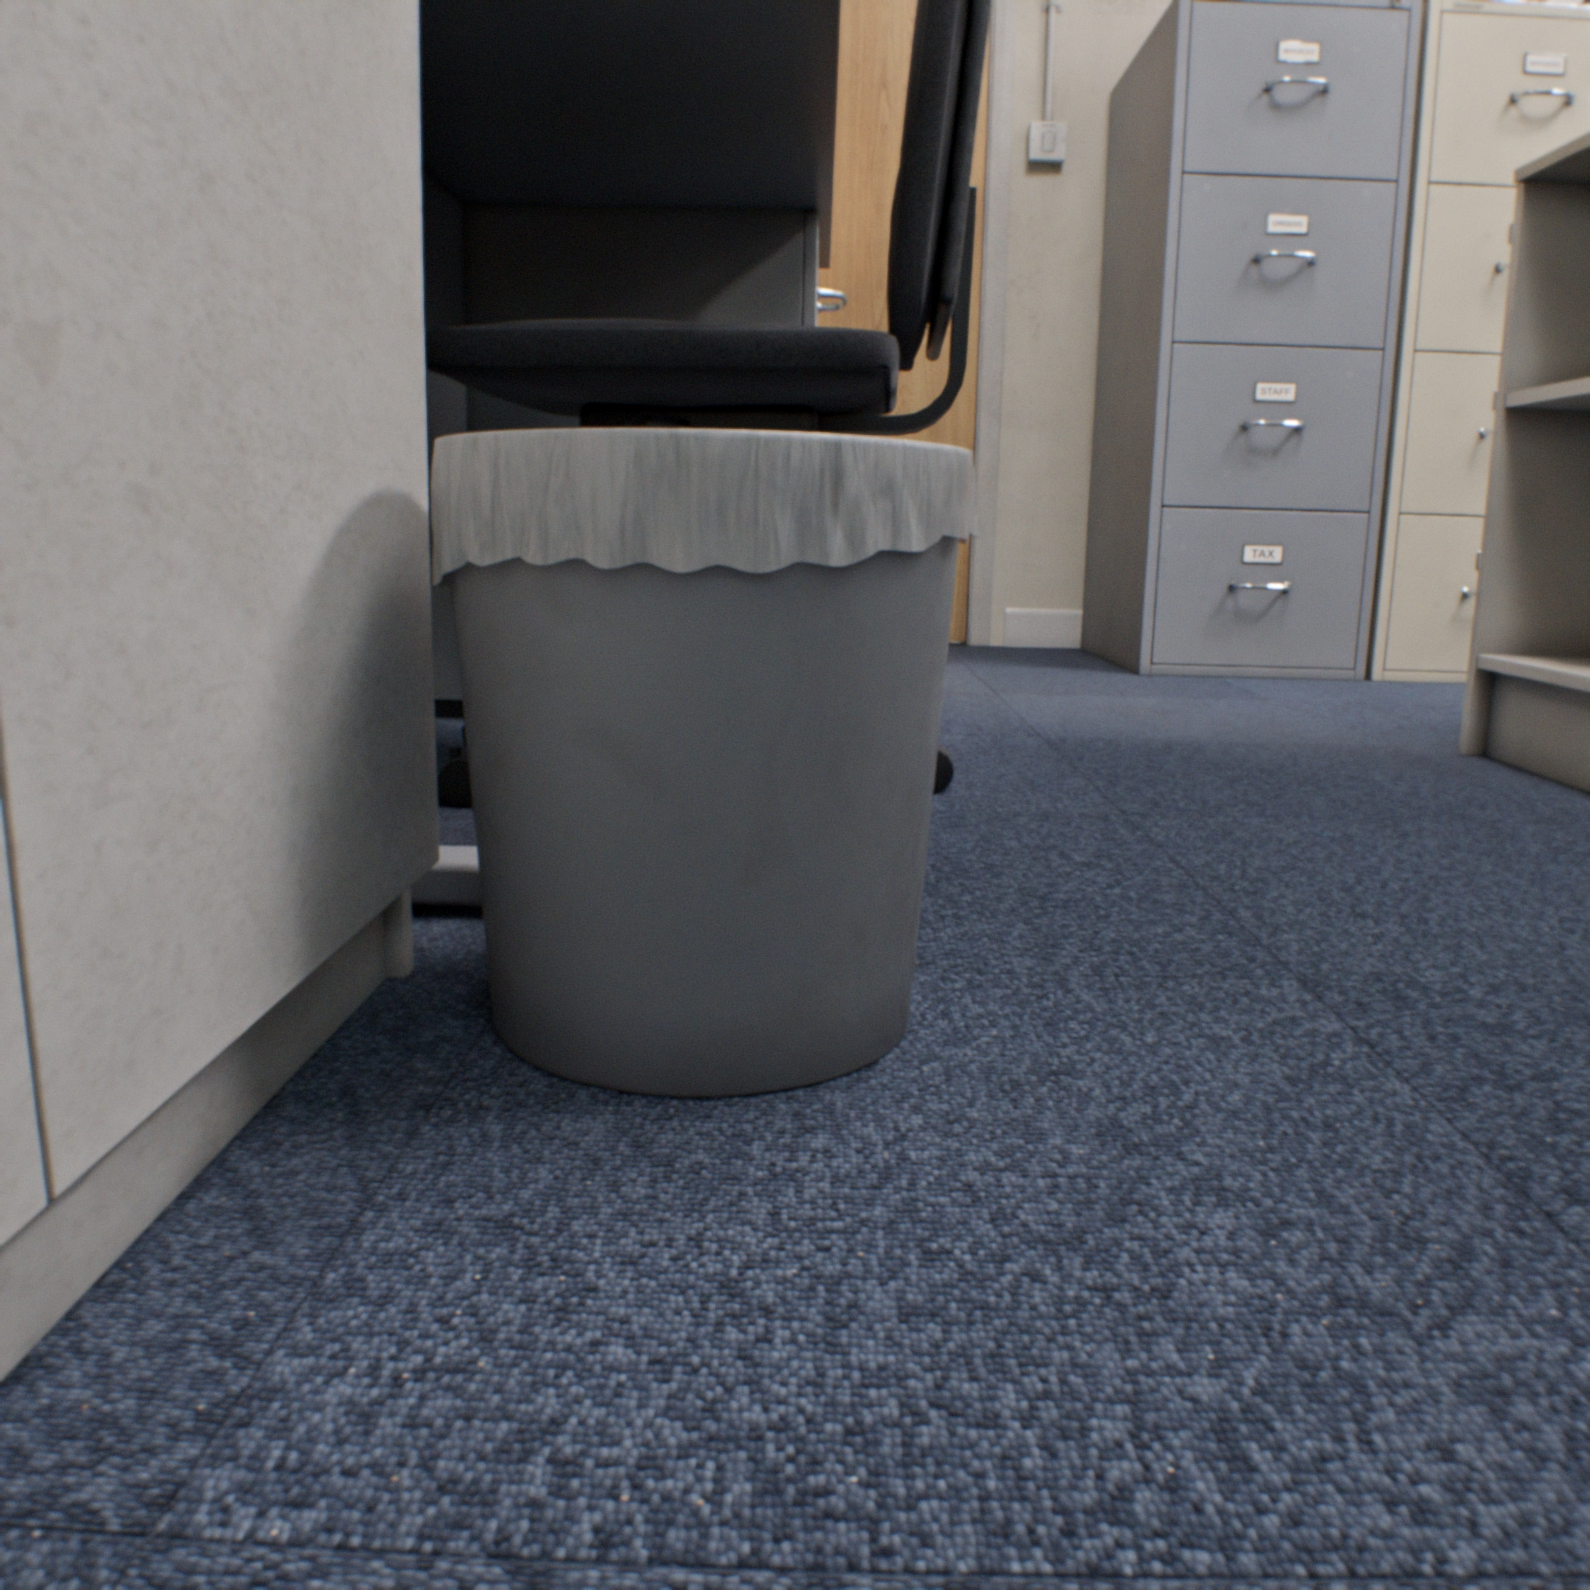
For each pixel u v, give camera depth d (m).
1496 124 2.430
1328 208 2.469
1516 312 1.622
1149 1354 0.446
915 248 1.119
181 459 0.462
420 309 0.734
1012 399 3.160
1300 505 2.583
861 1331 0.457
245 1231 0.511
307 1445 0.391
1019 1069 0.687
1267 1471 0.388
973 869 1.095
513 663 0.617
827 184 1.596
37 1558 0.341
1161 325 2.522
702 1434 0.402
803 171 1.539
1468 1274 0.496
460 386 1.742
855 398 1.271
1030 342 3.133
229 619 0.505
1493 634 1.704
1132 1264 0.502
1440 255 2.481
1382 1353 0.446
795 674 0.598
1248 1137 0.612
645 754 0.599
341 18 0.596
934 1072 0.681
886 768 0.642
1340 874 1.100
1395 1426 0.408
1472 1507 0.372
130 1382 0.417
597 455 0.565
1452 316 2.504
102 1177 0.477
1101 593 3.028
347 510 0.630
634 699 0.593
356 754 0.653
